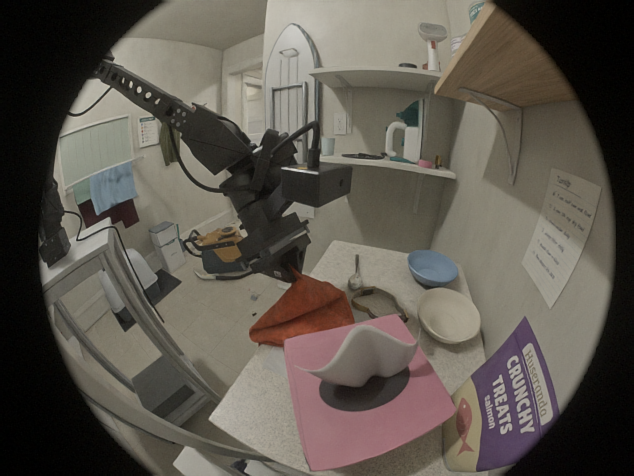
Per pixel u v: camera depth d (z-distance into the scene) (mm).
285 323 294
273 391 212
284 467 447
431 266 444
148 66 849
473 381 146
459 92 256
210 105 1796
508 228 279
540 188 179
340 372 99
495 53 89
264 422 172
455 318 304
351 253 514
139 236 1385
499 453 53
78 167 614
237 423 164
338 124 881
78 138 522
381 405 106
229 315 1263
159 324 670
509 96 173
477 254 413
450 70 180
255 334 288
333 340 158
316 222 1189
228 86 1799
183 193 1833
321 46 696
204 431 553
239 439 145
